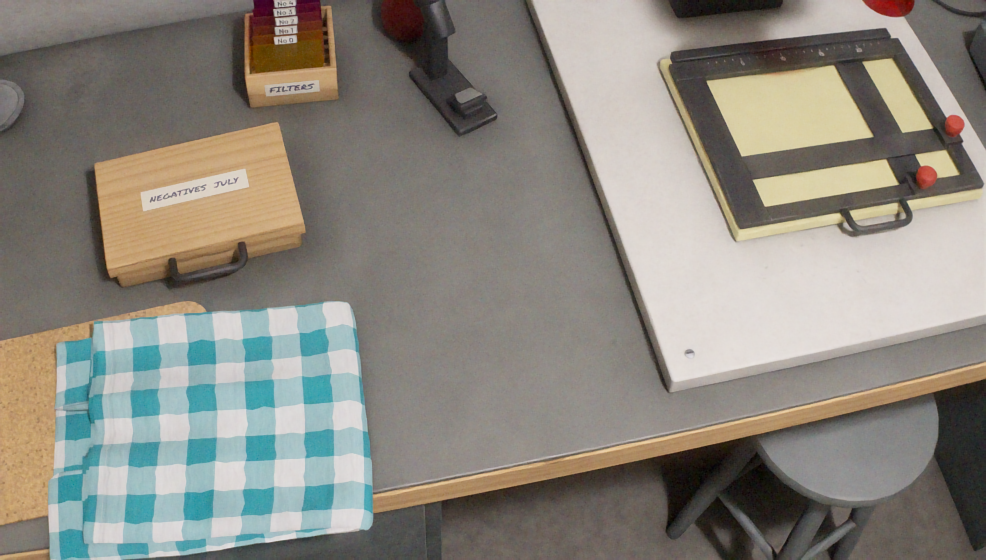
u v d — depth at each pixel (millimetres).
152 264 1096
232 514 978
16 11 1263
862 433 1473
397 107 1265
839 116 1223
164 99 1266
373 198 1192
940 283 1119
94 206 1178
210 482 993
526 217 1183
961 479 1937
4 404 1037
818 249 1139
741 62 1249
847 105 1233
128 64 1298
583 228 1176
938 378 1090
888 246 1143
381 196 1193
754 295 1105
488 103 1272
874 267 1128
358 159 1221
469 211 1185
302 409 1038
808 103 1232
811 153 1181
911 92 1250
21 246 1147
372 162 1219
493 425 1047
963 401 1898
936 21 1383
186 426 1027
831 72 1262
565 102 1266
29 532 969
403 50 1316
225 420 1031
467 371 1078
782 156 1177
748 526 1708
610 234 1173
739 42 1306
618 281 1140
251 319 1086
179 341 1072
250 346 1076
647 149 1207
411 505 1037
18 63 1299
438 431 1042
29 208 1175
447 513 1951
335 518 972
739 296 1104
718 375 1061
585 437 1042
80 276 1127
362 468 1003
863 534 1939
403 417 1049
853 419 1485
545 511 1958
